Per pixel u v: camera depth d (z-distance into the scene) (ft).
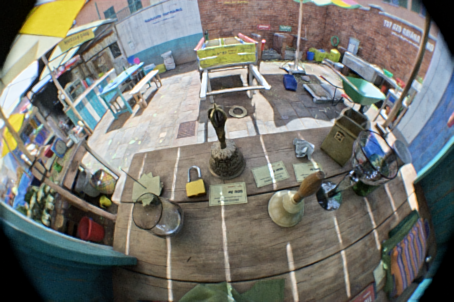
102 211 2.983
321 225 0.733
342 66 8.838
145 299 0.469
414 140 2.373
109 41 8.651
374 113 5.692
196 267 0.663
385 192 0.714
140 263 0.652
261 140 1.260
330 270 0.519
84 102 6.426
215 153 0.948
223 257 0.702
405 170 0.744
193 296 0.479
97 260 0.343
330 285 0.448
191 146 1.301
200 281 0.602
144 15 8.017
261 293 0.516
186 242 0.773
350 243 0.588
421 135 1.914
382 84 5.774
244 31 11.235
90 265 0.407
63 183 1.893
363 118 0.769
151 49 11.260
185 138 5.624
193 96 7.828
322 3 4.945
